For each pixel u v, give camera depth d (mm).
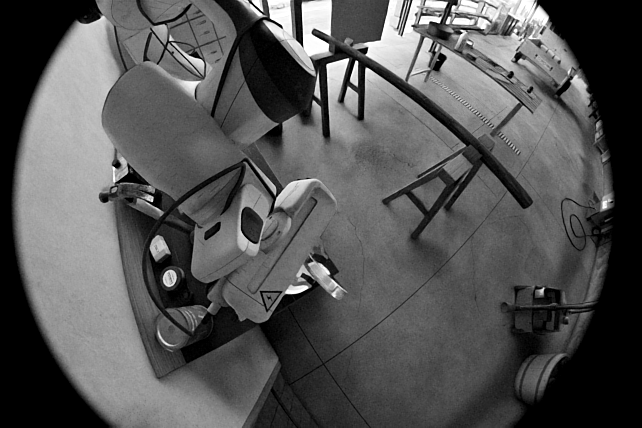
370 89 2331
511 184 791
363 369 1115
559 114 2549
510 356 1032
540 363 805
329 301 1316
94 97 587
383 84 2386
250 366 791
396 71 2558
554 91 3074
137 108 107
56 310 197
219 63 156
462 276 1357
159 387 325
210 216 157
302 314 1280
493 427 764
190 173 140
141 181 582
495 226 1528
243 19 128
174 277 536
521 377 880
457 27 3714
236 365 701
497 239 1474
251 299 197
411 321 1239
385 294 1328
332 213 279
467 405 915
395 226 1548
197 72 428
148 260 573
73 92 439
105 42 766
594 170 1922
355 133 1982
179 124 126
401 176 1754
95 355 229
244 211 147
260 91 153
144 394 273
